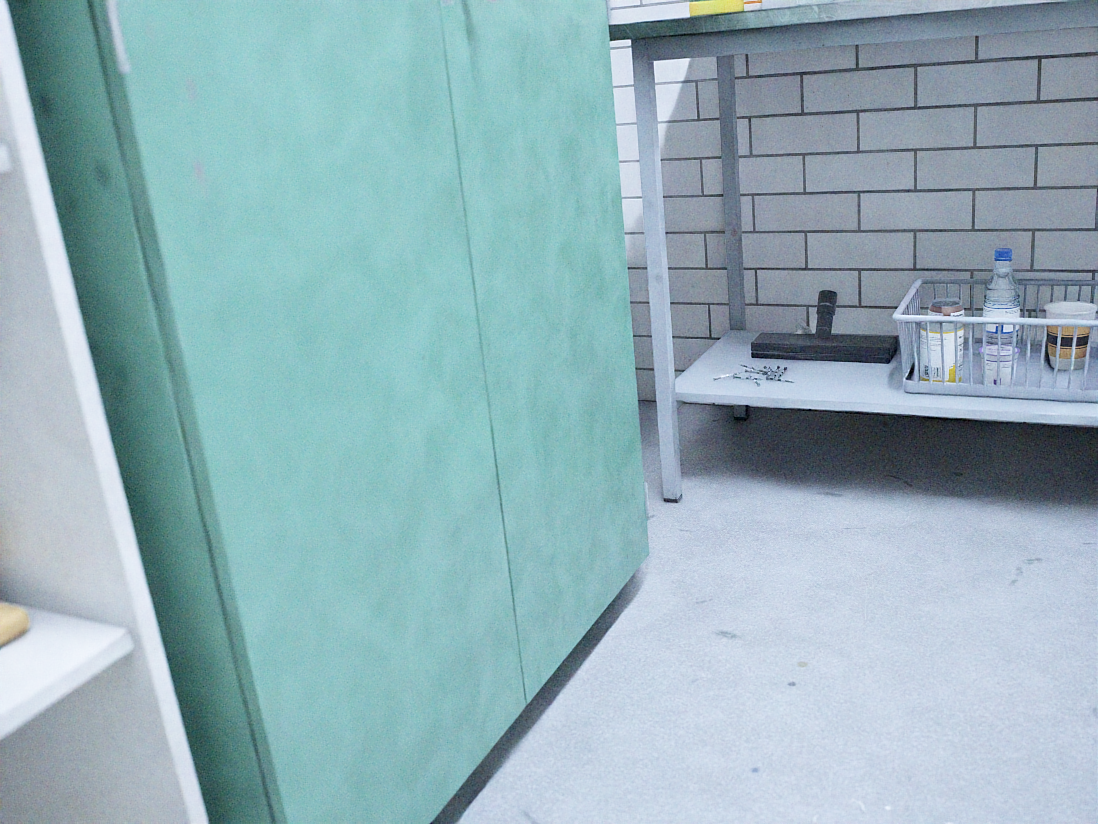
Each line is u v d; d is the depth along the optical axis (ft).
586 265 4.953
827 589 5.771
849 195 7.660
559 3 4.554
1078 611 5.311
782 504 6.821
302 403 3.227
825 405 6.440
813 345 7.137
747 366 7.050
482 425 4.194
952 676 4.915
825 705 4.811
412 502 3.790
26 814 3.590
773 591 5.809
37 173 2.570
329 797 3.459
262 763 3.233
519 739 4.802
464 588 4.147
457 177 3.922
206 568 3.028
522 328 4.438
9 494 3.004
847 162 7.588
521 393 4.465
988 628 5.255
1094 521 6.180
